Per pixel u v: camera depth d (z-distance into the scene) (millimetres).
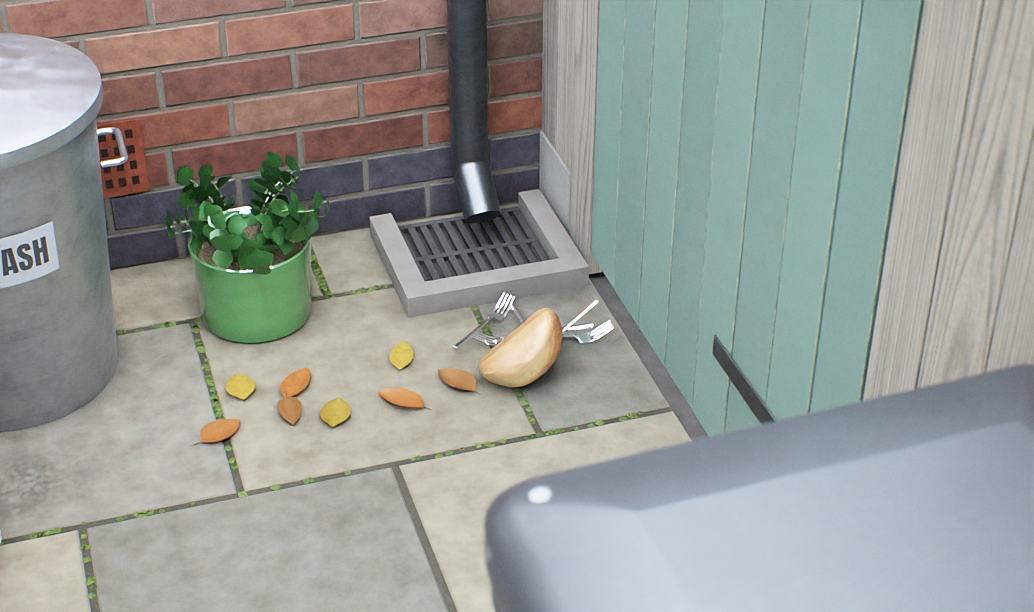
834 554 1105
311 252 3022
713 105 2275
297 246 2810
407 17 2869
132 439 2594
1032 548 1108
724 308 2362
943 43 1676
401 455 2560
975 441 1198
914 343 1843
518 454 2560
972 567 1094
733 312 2332
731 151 2240
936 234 1755
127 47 2750
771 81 2082
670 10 2365
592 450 2567
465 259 2976
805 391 2145
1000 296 1660
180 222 2754
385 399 2672
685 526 1127
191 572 2356
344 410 2642
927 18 1697
